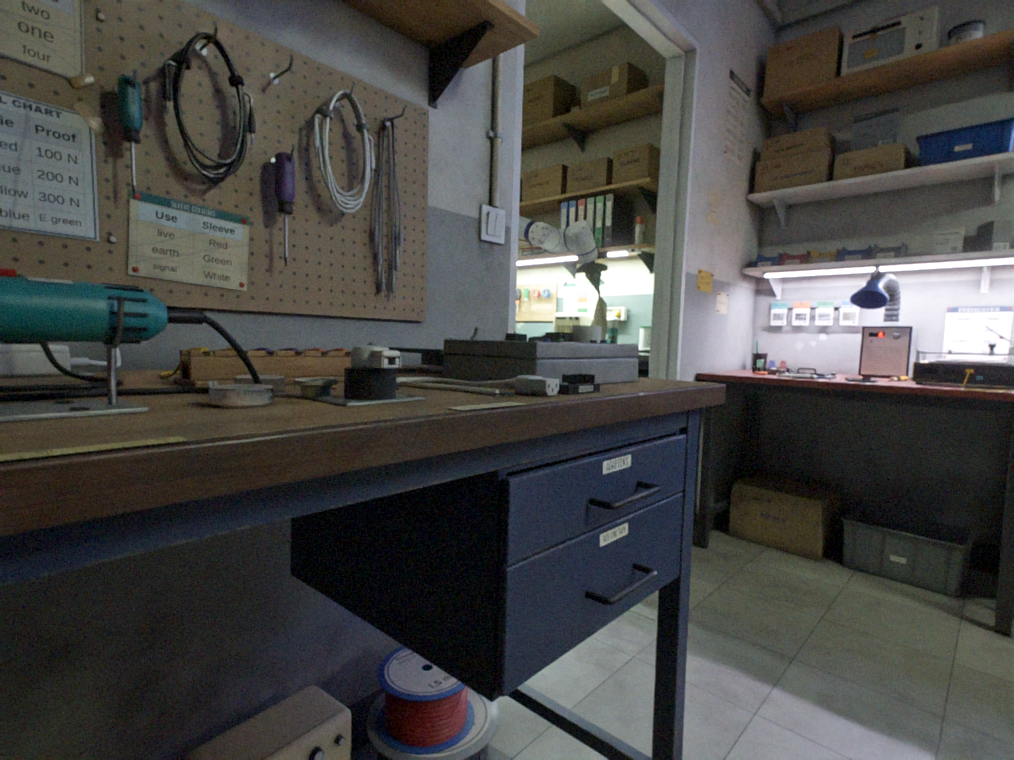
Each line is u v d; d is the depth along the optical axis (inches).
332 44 41.39
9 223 28.70
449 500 24.41
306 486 15.97
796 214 108.66
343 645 46.00
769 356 112.85
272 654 41.45
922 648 67.49
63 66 29.86
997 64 89.17
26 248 29.28
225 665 38.96
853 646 67.13
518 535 22.72
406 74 46.41
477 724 42.21
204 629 37.72
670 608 36.66
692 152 87.41
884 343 92.92
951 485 94.81
